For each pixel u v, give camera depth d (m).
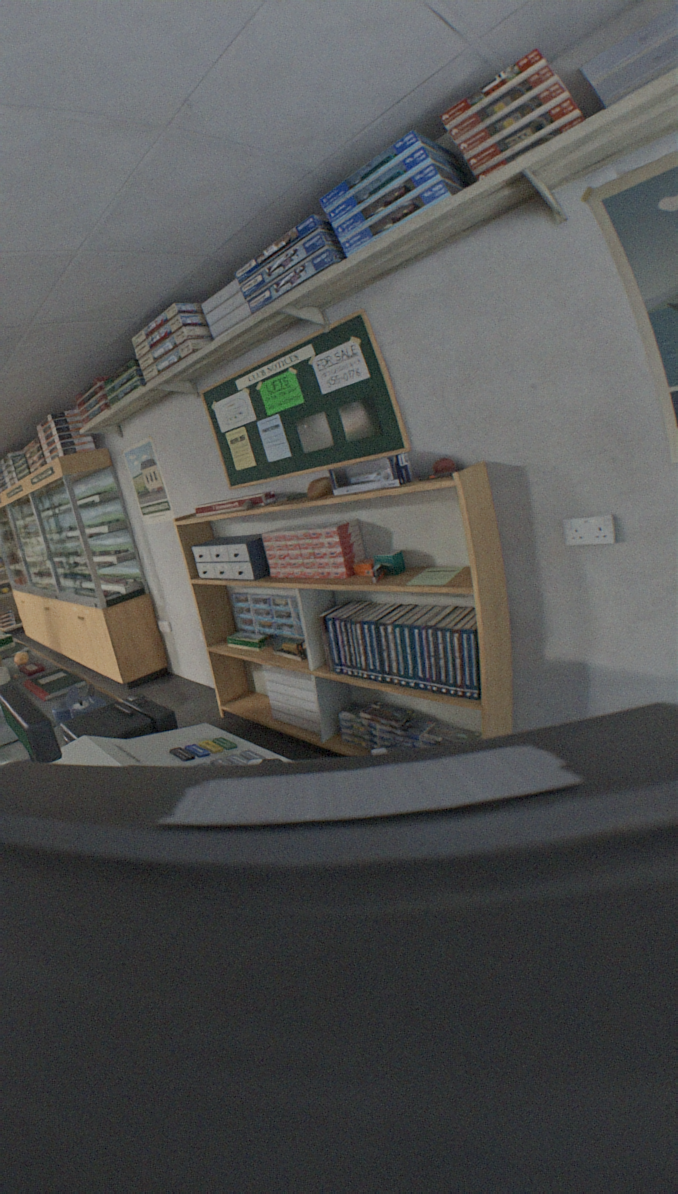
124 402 2.617
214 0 0.537
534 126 0.608
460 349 1.186
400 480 1.397
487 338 1.092
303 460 1.946
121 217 1.309
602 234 0.686
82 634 4.003
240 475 2.352
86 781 0.055
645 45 0.359
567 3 0.417
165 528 3.177
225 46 0.655
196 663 3.247
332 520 1.886
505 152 0.696
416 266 1.212
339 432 1.729
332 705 1.931
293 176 1.169
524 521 1.137
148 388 2.367
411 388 1.396
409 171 0.888
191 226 1.428
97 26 0.586
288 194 1.271
